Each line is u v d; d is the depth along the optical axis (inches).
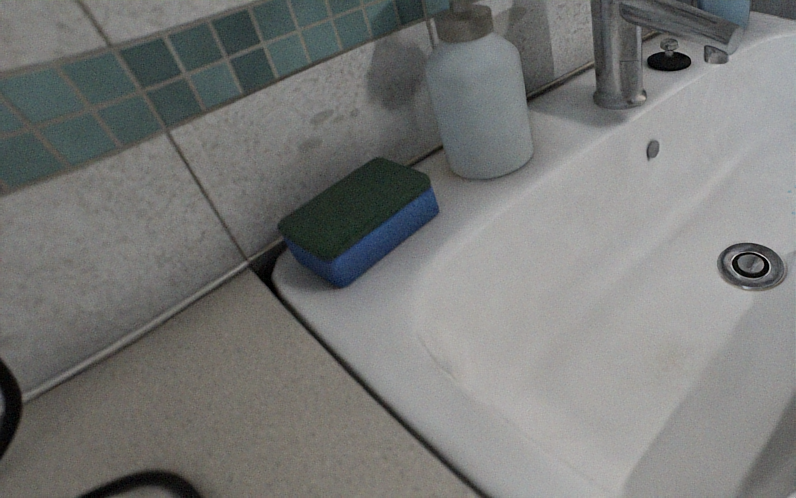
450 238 13.91
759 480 13.83
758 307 19.17
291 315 11.81
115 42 9.04
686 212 22.89
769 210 23.45
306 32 12.25
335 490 8.60
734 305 19.27
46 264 9.36
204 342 11.09
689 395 16.35
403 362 10.83
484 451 9.33
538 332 17.42
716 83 22.99
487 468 9.07
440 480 8.87
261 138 12.35
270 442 9.24
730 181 24.82
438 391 10.30
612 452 14.57
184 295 11.95
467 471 9.04
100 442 9.05
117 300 10.64
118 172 9.85
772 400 16.09
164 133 10.35
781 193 24.36
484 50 13.76
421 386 10.38
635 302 19.34
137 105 9.71
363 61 13.99
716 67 22.55
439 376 10.62
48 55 8.35
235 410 9.74
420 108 16.31
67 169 9.11
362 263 12.68
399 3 14.14
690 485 13.85
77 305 10.02
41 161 8.76
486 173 15.61
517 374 16.25
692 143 22.93
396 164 14.43
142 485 8.42
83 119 9.05
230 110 11.42
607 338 18.08
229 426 9.45
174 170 10.80
